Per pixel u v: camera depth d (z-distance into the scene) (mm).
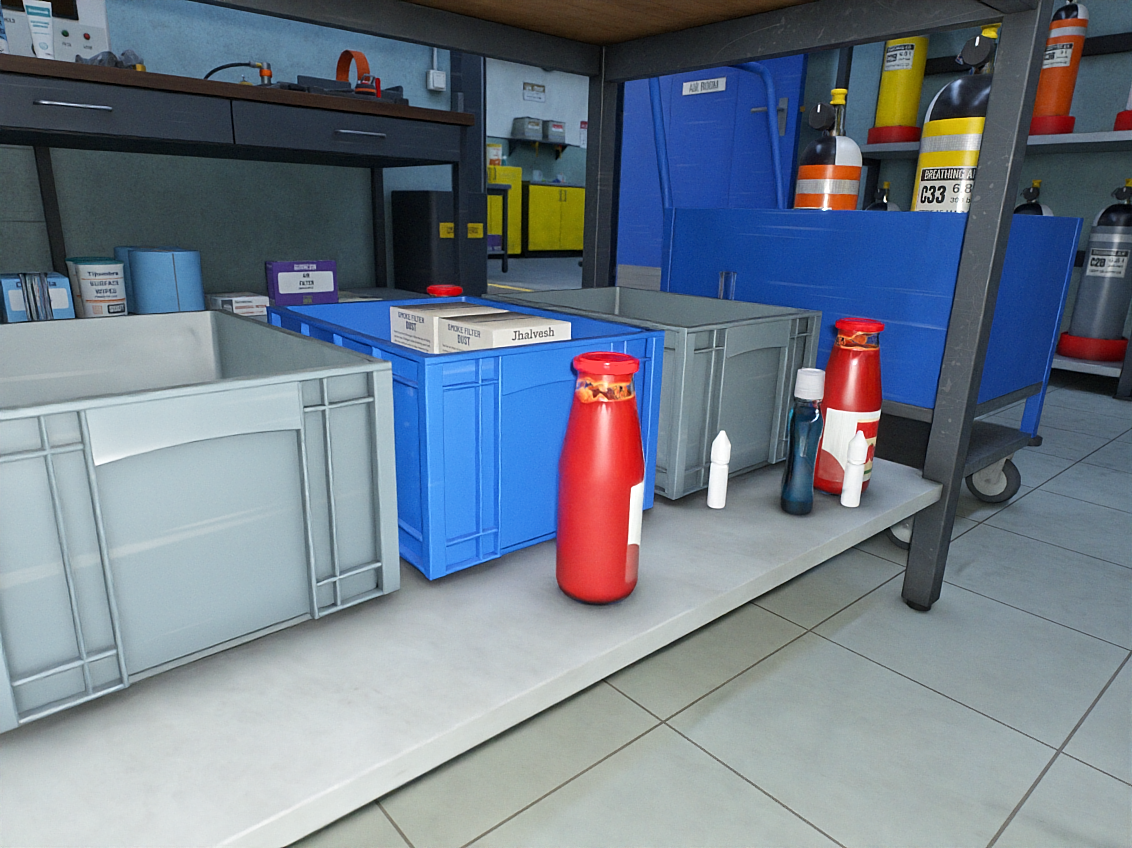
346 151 2373
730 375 925
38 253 2501
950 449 985
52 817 419
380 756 473
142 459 499
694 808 695
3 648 469
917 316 1147
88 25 2188
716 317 1139
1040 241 1207
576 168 9769
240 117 2146
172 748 474
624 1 1058
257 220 2940
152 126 2009
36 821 416
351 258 3233
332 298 2502
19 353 744
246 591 572
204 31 2671
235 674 551
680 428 862
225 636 568
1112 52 2573
